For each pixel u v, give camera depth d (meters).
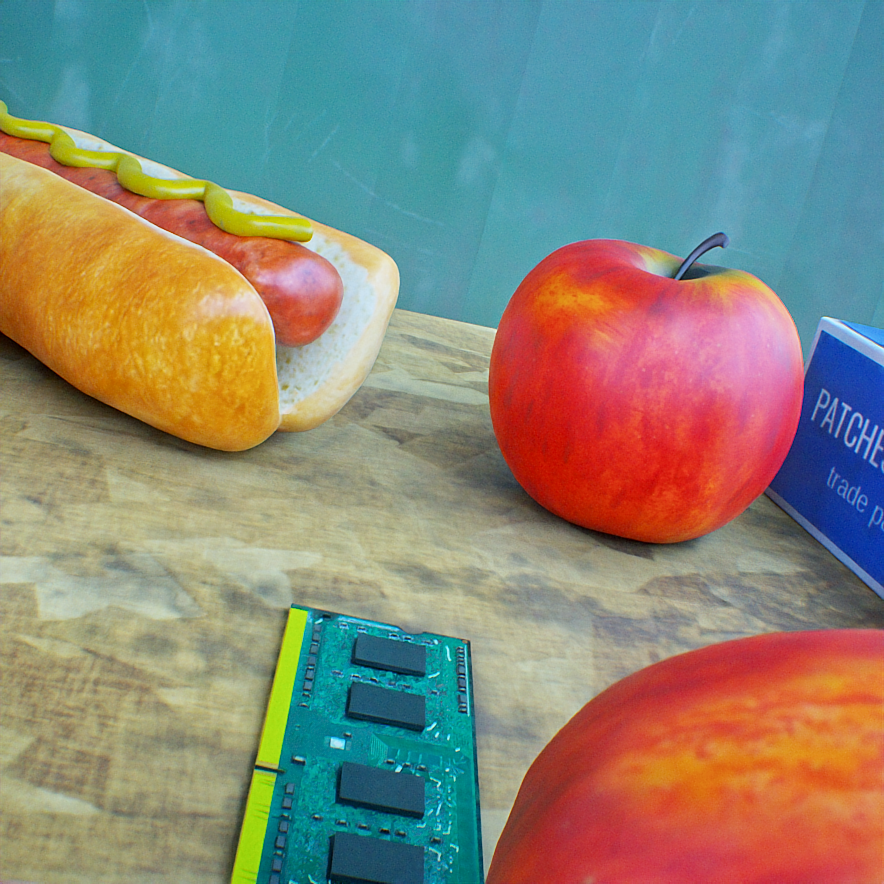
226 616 0.172
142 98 0.447
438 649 0.176
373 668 0.166
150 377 0.203
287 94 0.465
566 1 0.450
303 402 0.226
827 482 0.263
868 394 0.252
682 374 0.208
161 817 0.127
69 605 0.163
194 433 0.212
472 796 0.143
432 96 0.469
